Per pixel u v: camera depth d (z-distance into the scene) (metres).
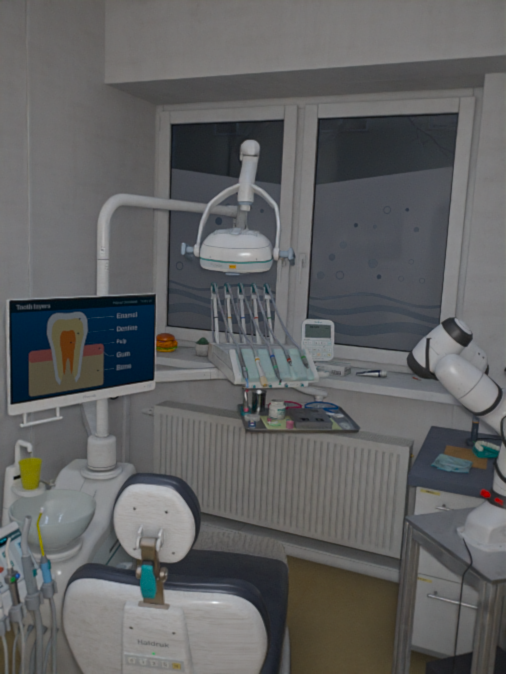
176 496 1.177
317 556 3.090
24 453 2.855
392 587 2.899
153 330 1.979
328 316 3.311
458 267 2.995
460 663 2.011
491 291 2.761
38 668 1.544
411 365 1.912
